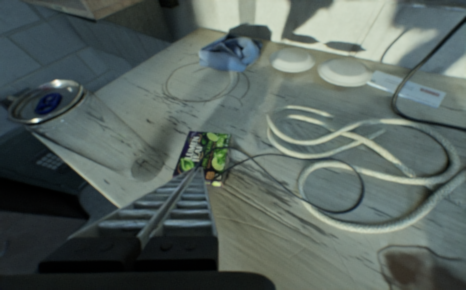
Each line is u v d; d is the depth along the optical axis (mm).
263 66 407
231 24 506
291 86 357
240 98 347
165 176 257
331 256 187
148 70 432
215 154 240
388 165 242
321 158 248
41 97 143
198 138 260
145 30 537
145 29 535
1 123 847
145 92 380
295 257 189
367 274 176
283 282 177
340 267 181
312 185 233
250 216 216
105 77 1364
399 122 276
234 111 326
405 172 229
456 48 311
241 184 241
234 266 188
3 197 771
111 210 1103
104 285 50
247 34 504
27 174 904
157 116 333
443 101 304
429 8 291
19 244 797
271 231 205
